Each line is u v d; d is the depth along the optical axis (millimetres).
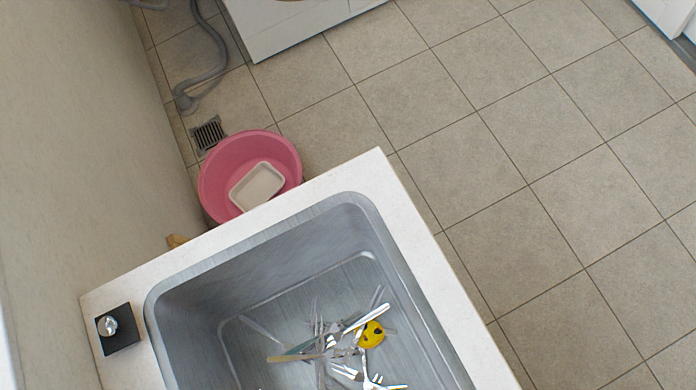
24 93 767
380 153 660
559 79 1616
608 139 1508
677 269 1323
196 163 1701
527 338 1324
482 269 1418
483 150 1559
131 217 990
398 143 1614
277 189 1572
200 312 749
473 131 1590
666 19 1572
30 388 471
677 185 1415
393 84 1703
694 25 1542
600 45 1643
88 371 585
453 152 1572
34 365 494
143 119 1446
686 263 1325
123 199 993
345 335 791
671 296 1298
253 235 640
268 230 640
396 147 1609
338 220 684
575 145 1518
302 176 1620
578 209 1439
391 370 759
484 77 1661
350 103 1699
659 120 1504
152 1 2054
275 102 1747
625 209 1415
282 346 796
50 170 741
